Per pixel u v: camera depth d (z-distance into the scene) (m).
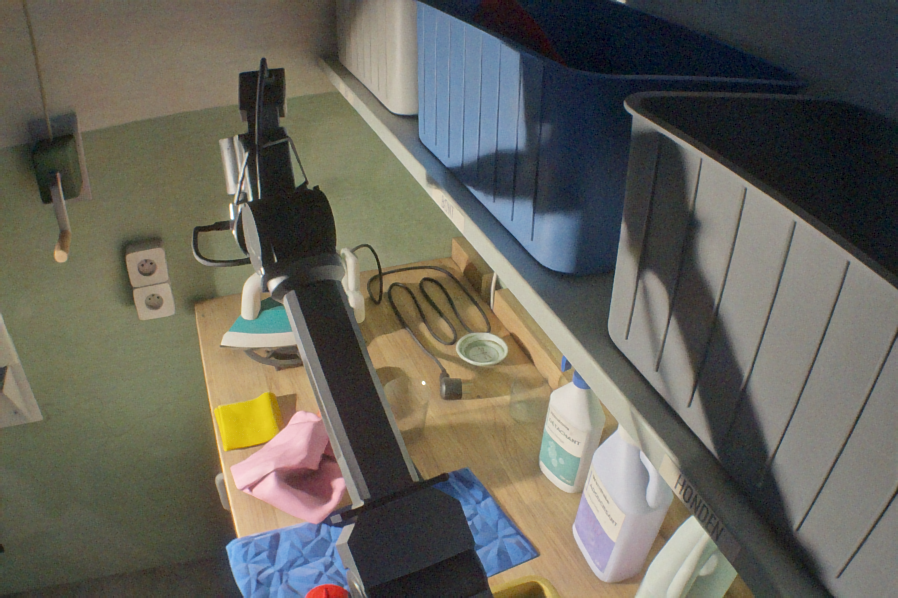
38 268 1.229
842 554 0.322
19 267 1.209
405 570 0.419
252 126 0.573
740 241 0.368
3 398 1.331
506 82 0.598
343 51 1.136
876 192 0.532
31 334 1.297
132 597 1.732
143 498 1.671
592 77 0.489
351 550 0.412
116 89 1.112
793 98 0.512
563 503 1.027
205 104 1.203
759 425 0.380
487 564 0.927
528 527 0.987
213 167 1.280
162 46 1.104
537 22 0.855
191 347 1.483
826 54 0.590
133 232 1.283
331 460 1.038
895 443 0.280
